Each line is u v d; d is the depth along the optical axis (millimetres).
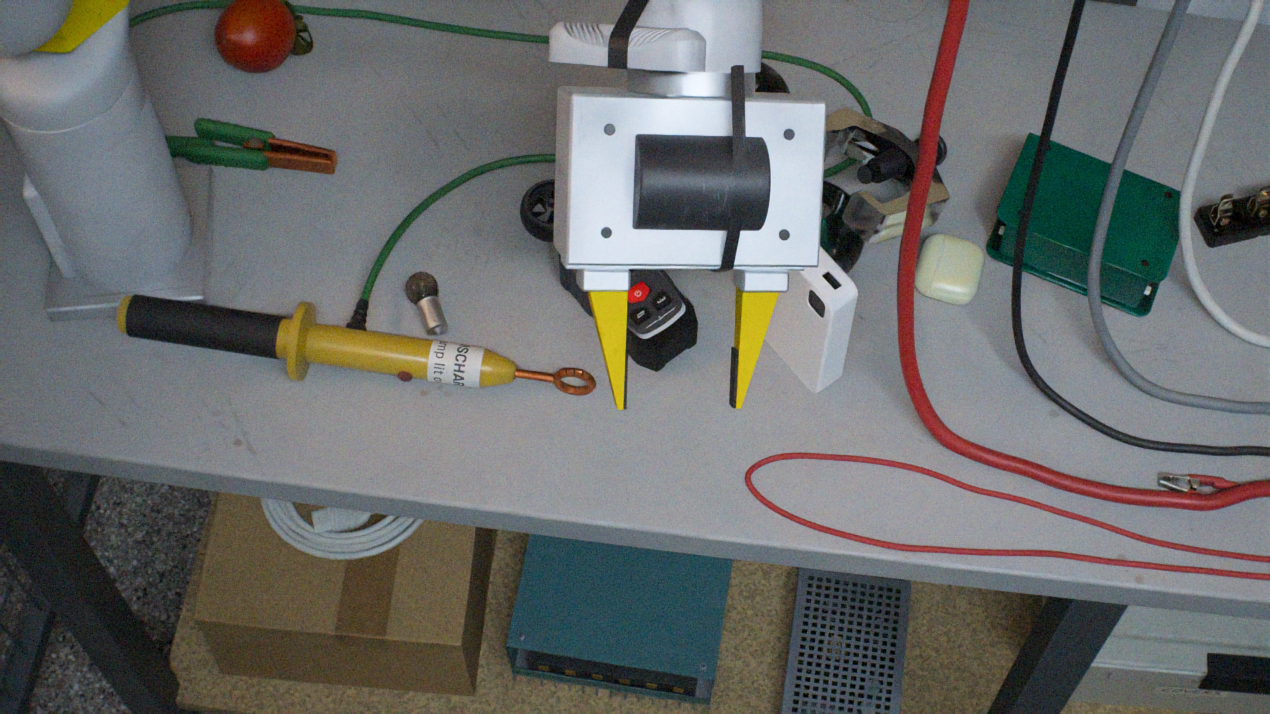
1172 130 1266
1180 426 1126
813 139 877
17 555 1281
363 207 1182
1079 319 1168
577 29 835
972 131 1253
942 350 1148
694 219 854
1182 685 1563
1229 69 1033
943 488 1091
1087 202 1163
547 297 1151
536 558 1612
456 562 1558
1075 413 1120
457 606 1534
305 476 1067
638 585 1603
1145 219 1158
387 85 1243
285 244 1161
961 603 1716
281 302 1136
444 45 1267
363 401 1099
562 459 1085
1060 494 1093
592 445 1092
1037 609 1717
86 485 1783
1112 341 1124
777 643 1680
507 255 1168
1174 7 917
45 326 1114
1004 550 1065
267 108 1225
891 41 1296
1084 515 1086
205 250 1136
